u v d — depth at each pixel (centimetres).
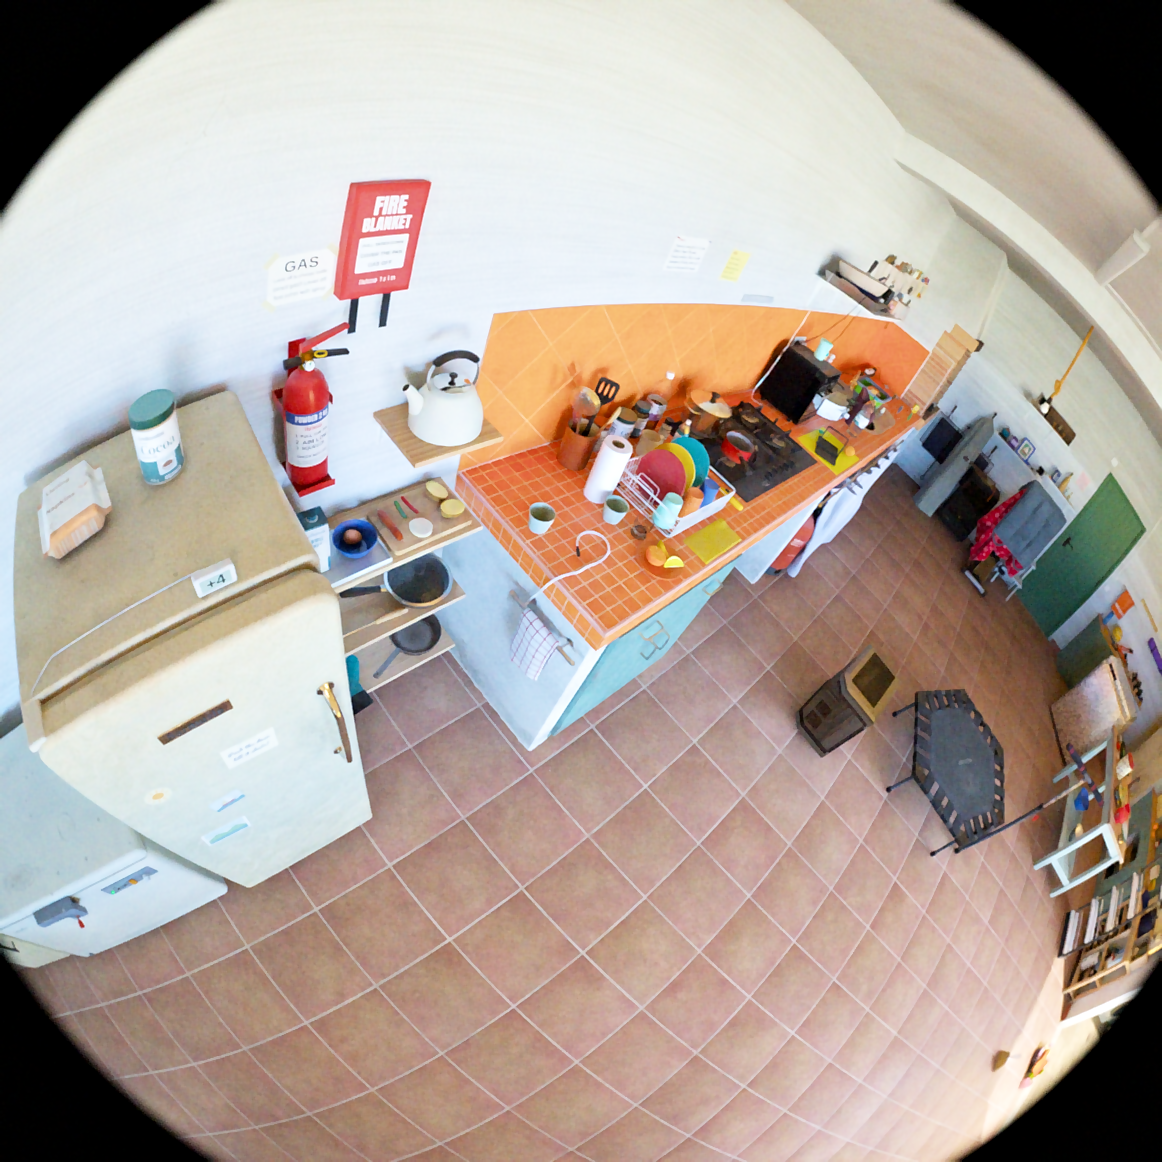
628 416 203.0
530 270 128.9
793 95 113.6
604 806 216.3
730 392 277.5
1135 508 316.2
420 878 174.7
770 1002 171.7
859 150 159.5
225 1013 105.8
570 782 218.9
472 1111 114.2
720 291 195.4
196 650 58.5
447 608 224.0
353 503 152.1
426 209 93.5
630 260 149.7
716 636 294.7
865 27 56.5
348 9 34.8
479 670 225.1
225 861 109.1
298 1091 94.0
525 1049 140.2
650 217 138.0
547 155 99.0
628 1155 108.0
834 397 294.3
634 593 166.9
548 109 86.4
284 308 89.5
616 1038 151.0
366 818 169.8
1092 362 305.3
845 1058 151.0
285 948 137.3
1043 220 120.8
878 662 255.3
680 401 246.7
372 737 203.5
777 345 270.9
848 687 238.0
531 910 179.5
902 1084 133.1
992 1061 128.5
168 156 40.2
